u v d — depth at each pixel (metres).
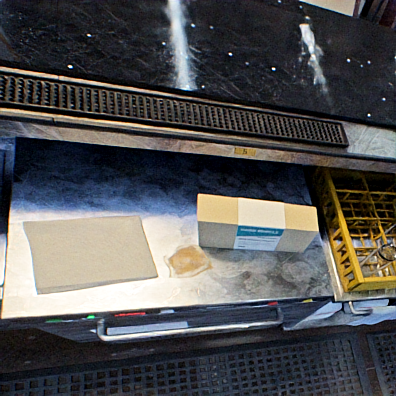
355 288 0.896
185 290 0.697
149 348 1.356
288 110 0.709
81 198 0.695
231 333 1.494
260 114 0.676
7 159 0.758
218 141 0.607
